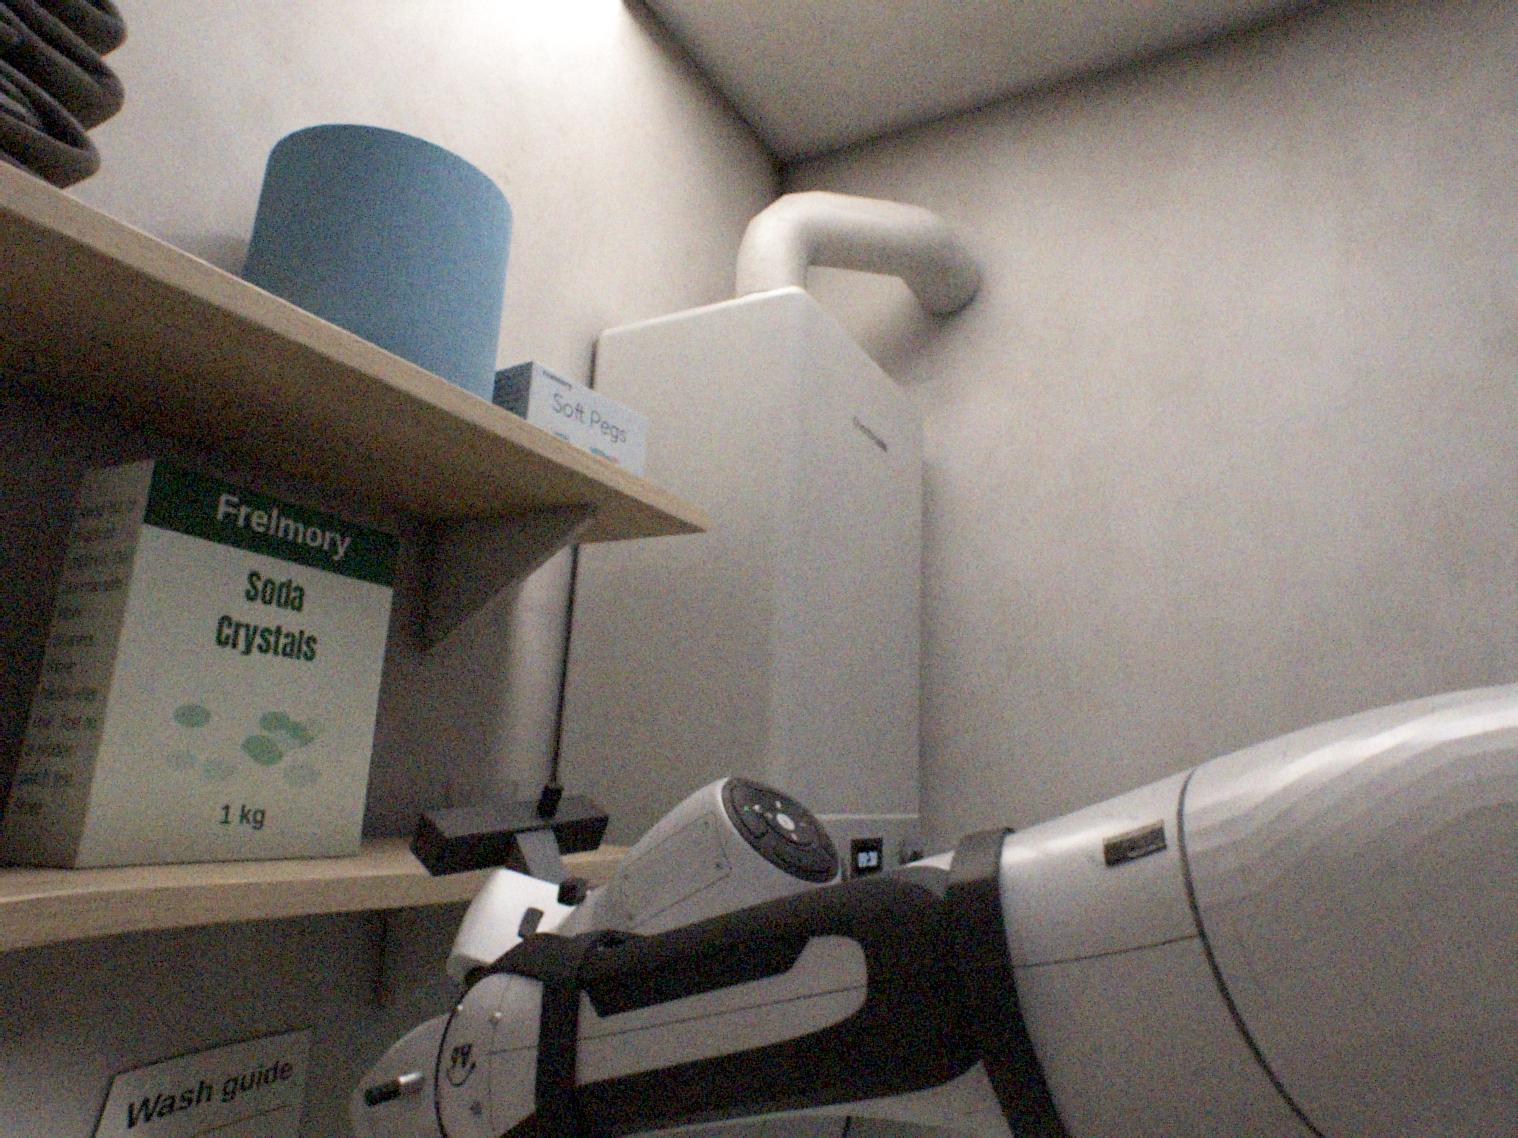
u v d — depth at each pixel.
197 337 0.548
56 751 0.532
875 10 1.323
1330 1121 0.227
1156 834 0.266
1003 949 0.256
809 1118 0.397
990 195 1.463
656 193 1.323
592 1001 0.337
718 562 1.008
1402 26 1.224
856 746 1.082
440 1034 0.496
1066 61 1.395
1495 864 0.205
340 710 0.660
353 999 0.828
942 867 0.290
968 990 0.255
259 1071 0.746
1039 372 1.363
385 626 0.698
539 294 1.099
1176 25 1.316
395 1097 0.468
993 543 1.342
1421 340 1.132
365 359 0.592
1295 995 0.224
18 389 0.636
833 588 1.056
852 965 0.279
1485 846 0.207
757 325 1.049
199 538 0.574
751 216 1.561
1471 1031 0.206
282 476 0.804
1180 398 1.259
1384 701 1.075
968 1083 0.259
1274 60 1.290
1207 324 1.262
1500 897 0.203
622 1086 0.312
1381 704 1.076
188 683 0.563
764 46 1.402
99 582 0.550
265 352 0.565
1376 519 1.117
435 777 0.925
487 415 0.680
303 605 0.638
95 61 0.516
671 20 1.360
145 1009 0.681
